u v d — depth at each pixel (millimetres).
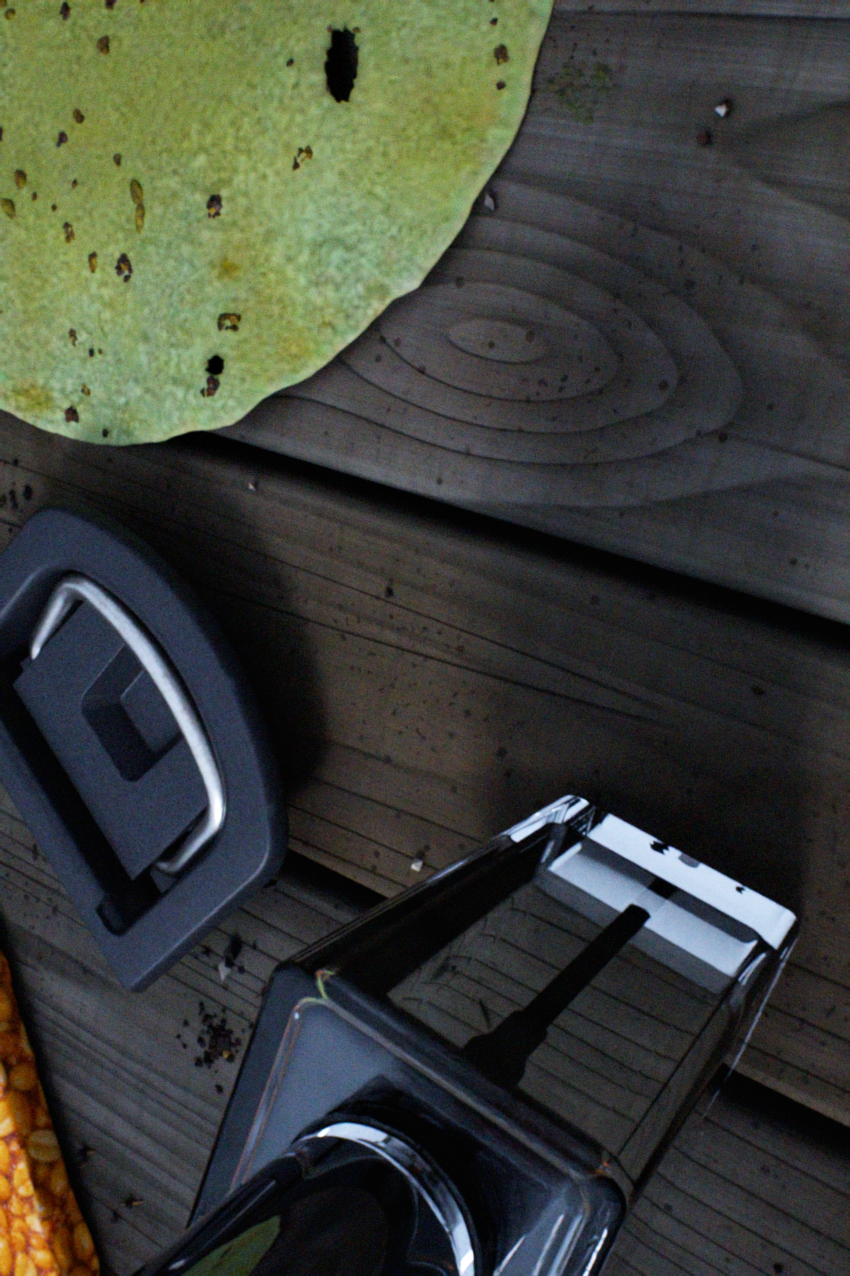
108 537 237
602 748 208
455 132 210
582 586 208
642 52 194
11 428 278
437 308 218
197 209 237
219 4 231
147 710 255
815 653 189
